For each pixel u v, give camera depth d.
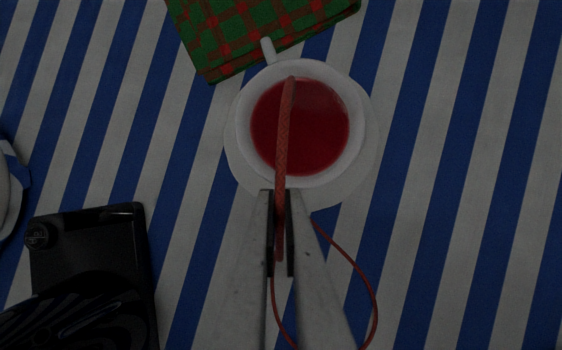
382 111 0.251
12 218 0.262
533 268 0.229
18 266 0.274
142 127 0.273
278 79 0.209
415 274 0.238
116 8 0.286
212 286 0.254
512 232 0.233
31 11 0.295
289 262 0.073
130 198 0.268
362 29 0.259
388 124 0.250
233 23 0.263
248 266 0.061
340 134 0.205
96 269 0.244
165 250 0.261
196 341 0.252
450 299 0.233
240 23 0.262
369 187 0.247
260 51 0.261
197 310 0.254
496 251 0.233
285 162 0.089
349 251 0.244
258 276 0.058
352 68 0.257
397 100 0.250
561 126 0.235
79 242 0.247
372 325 0.236
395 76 0.252
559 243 0.229
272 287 0.241
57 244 0.249
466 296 0.232
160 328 0.256
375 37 0.257
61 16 0.291
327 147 0.205
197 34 0.266
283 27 0.257
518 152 0.237
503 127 0.240
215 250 0.256
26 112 0.287
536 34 0.243
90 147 0.277
